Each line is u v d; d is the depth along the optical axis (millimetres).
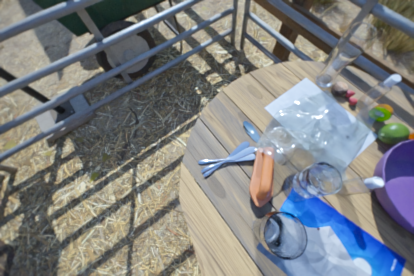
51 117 1256
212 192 508
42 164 1180
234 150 548
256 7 1725
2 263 971
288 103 618
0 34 681
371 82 649
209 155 549
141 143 1232
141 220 1048
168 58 1525
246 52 1545
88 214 1063
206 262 444
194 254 982
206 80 1433
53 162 1185
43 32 1650
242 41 1482
